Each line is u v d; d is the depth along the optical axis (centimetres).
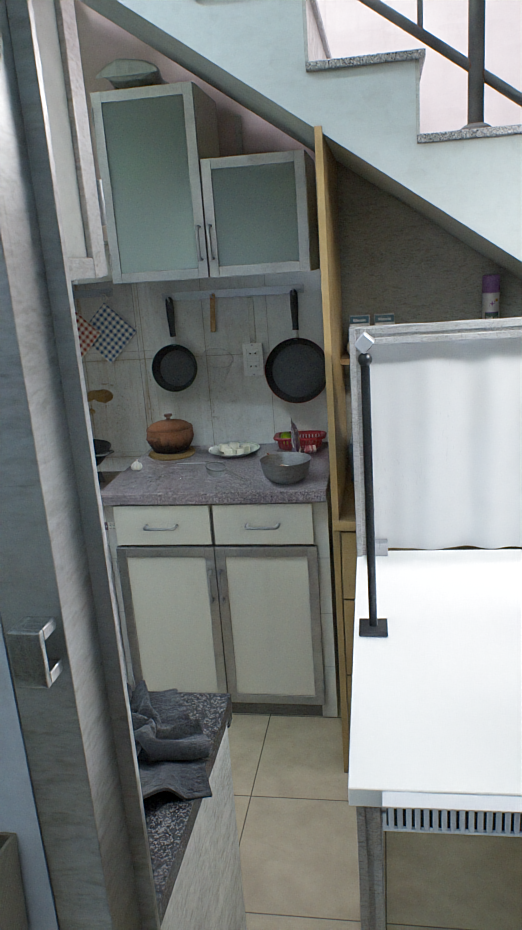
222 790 116.0
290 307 269.3
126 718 45.0
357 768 111.7
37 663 37.6
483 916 173.8
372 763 112.6
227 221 235.8
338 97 172.9
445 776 108.7
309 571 236.1
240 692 253.8
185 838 95.0
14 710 41.1
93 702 42.6
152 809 98.3
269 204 232.3
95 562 42.2
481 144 171.1
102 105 231.5
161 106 228.9
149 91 227.6
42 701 40.7
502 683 130.6
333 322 199.1
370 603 149.8
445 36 241.4
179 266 242.2
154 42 224.7
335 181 222.6
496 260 219.3
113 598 43.1
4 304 34.4
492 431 180.2
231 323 278.4
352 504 215.0
